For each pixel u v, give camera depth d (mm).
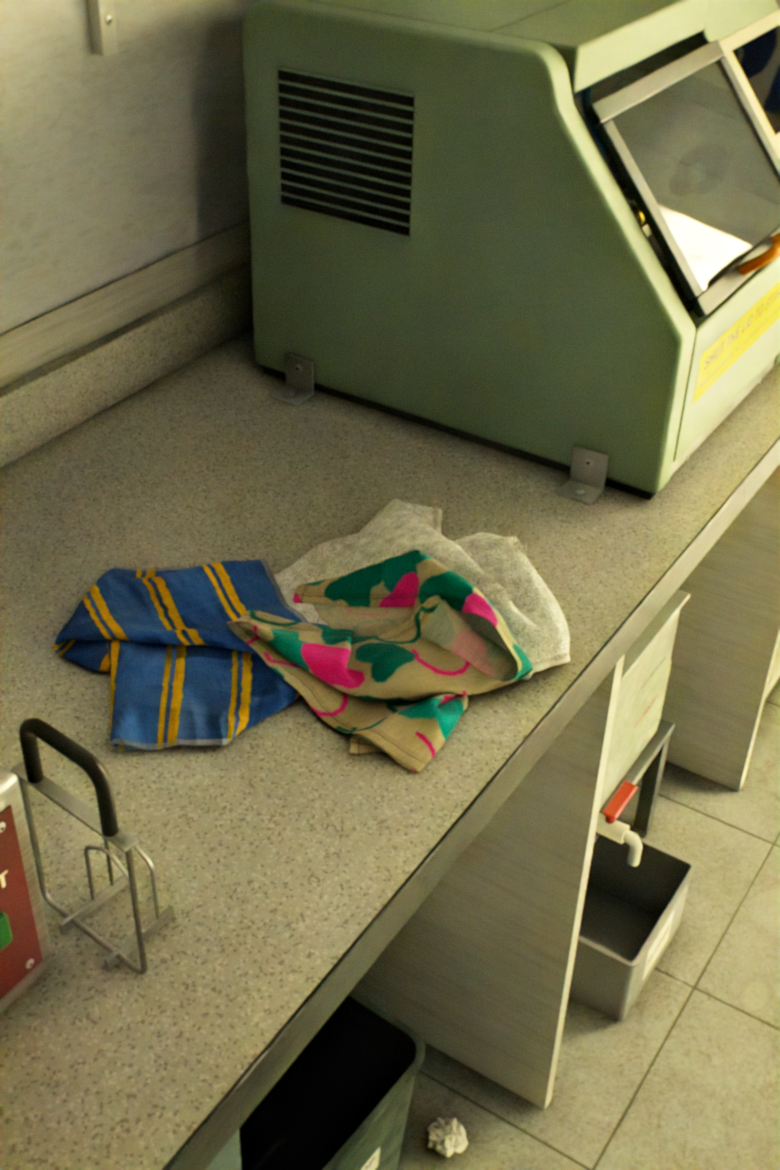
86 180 1256
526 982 1580
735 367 1303
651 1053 1763
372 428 1342
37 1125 707
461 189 1177
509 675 992
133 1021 761
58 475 1253
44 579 1115
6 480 1244
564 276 1162
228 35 1357
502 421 1278
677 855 1880
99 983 782
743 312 1260
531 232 1159
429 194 1198
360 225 1254
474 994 1652
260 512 1208
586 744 1331
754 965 1885
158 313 1391
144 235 1351
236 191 1454
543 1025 1603
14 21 1122
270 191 1298
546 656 1016
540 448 1268
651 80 1192
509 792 968
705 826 2106
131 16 1234
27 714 975
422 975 1695
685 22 1265
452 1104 1695
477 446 1316
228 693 992
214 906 832
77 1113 713
